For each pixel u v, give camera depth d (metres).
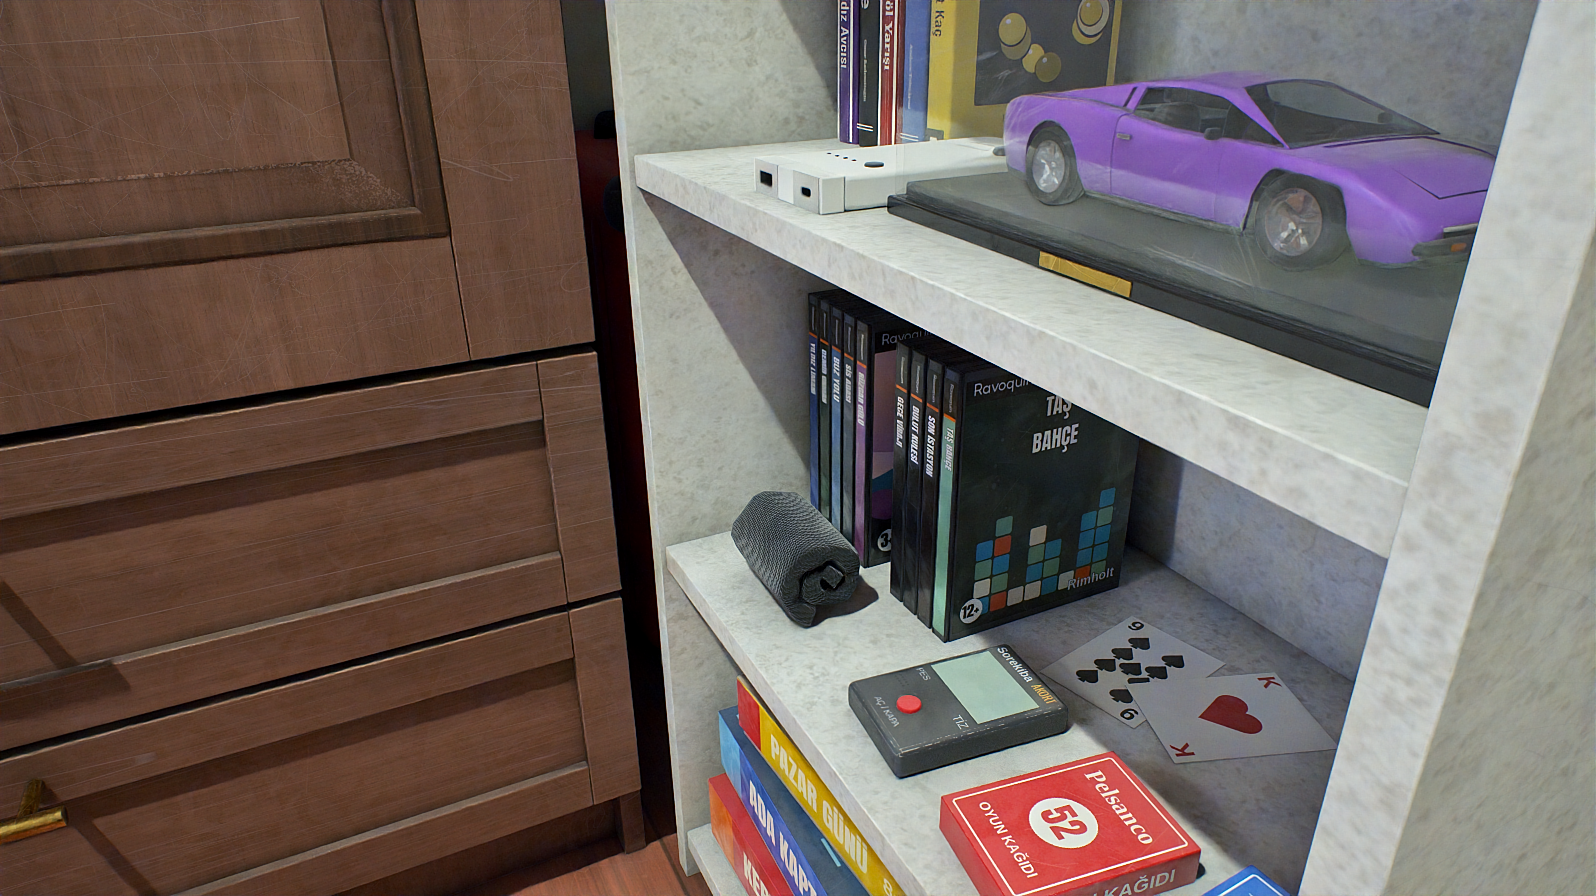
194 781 0.661
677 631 0.747
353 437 0.616
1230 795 0.490
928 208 0.411
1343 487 0.215
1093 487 0.611
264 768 0.679
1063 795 0.464
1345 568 0.558
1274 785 0.496
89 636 0.599
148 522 0.590
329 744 0.694
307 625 0.647
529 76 0.584
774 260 0.669
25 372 0.529
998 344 0.314
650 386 0.663
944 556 0.583
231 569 0.621
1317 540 0.571
